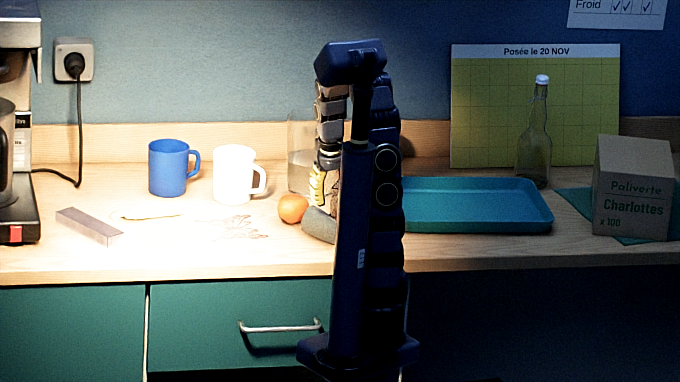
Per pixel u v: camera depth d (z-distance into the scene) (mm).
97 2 3792
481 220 3766
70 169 3867
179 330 3549
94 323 3506
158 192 3765
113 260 3490
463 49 3987
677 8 4066
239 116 3947
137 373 3564
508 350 4282
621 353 4349
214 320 3556
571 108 4053
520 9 3990
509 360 4293
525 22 4004
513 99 4022
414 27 3955
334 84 3062
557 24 4021
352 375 3189
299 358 3272
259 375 4172
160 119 3913
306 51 3924
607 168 3706
